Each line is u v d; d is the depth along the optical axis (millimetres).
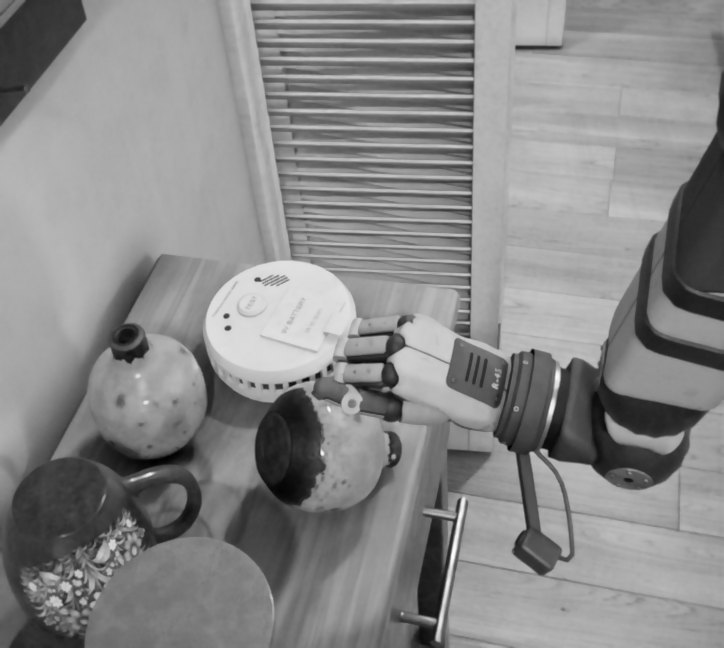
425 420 593
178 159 1001
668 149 2283
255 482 747
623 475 591
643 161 2258
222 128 1110
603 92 2462
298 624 663
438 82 1205
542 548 594
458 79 1188
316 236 1531
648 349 468
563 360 1860
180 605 507
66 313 815
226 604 505
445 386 584
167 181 981
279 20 1166
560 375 599
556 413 588
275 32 1288
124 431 717
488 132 1232
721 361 458
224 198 1142
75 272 822
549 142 2335
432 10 1148
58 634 627
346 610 668
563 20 2547
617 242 2076
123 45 858
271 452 681
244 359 781
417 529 792
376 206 1351
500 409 598
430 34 1206
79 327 840
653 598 1513
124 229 901
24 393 766
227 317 814
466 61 1169
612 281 1997
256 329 803
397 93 1218
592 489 1657
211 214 1108
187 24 984
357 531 710
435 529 1085
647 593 1519
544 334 1910
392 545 700
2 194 706
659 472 584
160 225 977
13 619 682
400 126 1326
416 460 753
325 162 1324
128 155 892
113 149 862
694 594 1512
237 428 784
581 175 2240
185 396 724
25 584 595
